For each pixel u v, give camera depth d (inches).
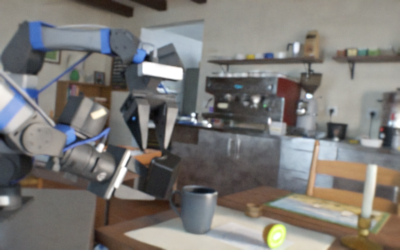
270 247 28.25
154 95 26.66
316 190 55.74
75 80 175.94
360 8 107.56
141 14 177.98
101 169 22.64
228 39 141.35
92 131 22.17
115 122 189.56
